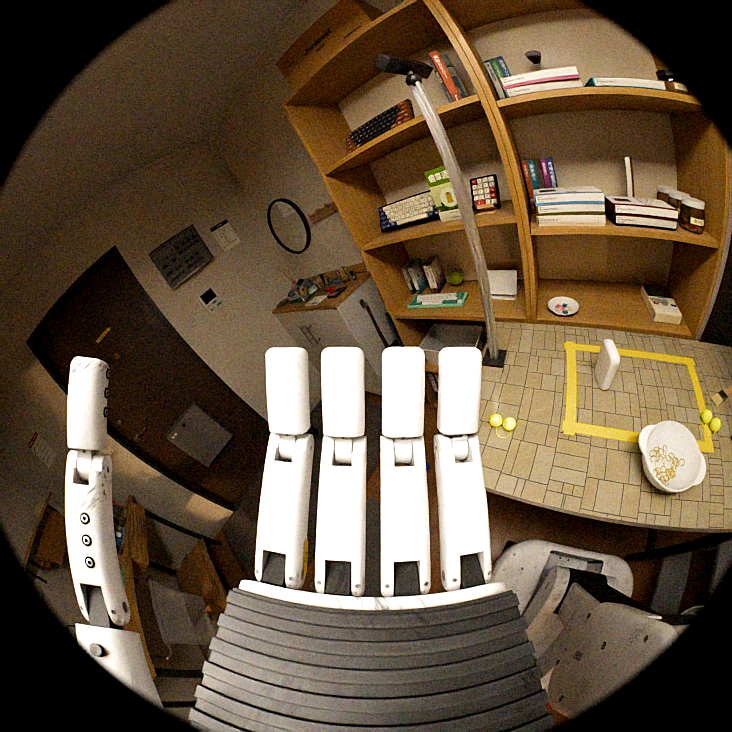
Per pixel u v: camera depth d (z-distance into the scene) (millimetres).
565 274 693
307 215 1150
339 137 663
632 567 328
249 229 1409
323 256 1423
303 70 349
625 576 228
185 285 1150
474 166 611
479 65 220
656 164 201
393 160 740
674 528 109
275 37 339
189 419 1227
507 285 781
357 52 297
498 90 313
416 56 353
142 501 917
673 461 172
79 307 642
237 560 1113
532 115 360
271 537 53
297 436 75
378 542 999
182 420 1188
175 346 1193
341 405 71
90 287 683
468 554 54
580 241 571
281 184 1107
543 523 732
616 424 305
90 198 487
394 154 717
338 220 1138
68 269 512
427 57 345
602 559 320
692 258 224
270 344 1689
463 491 62
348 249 1267
